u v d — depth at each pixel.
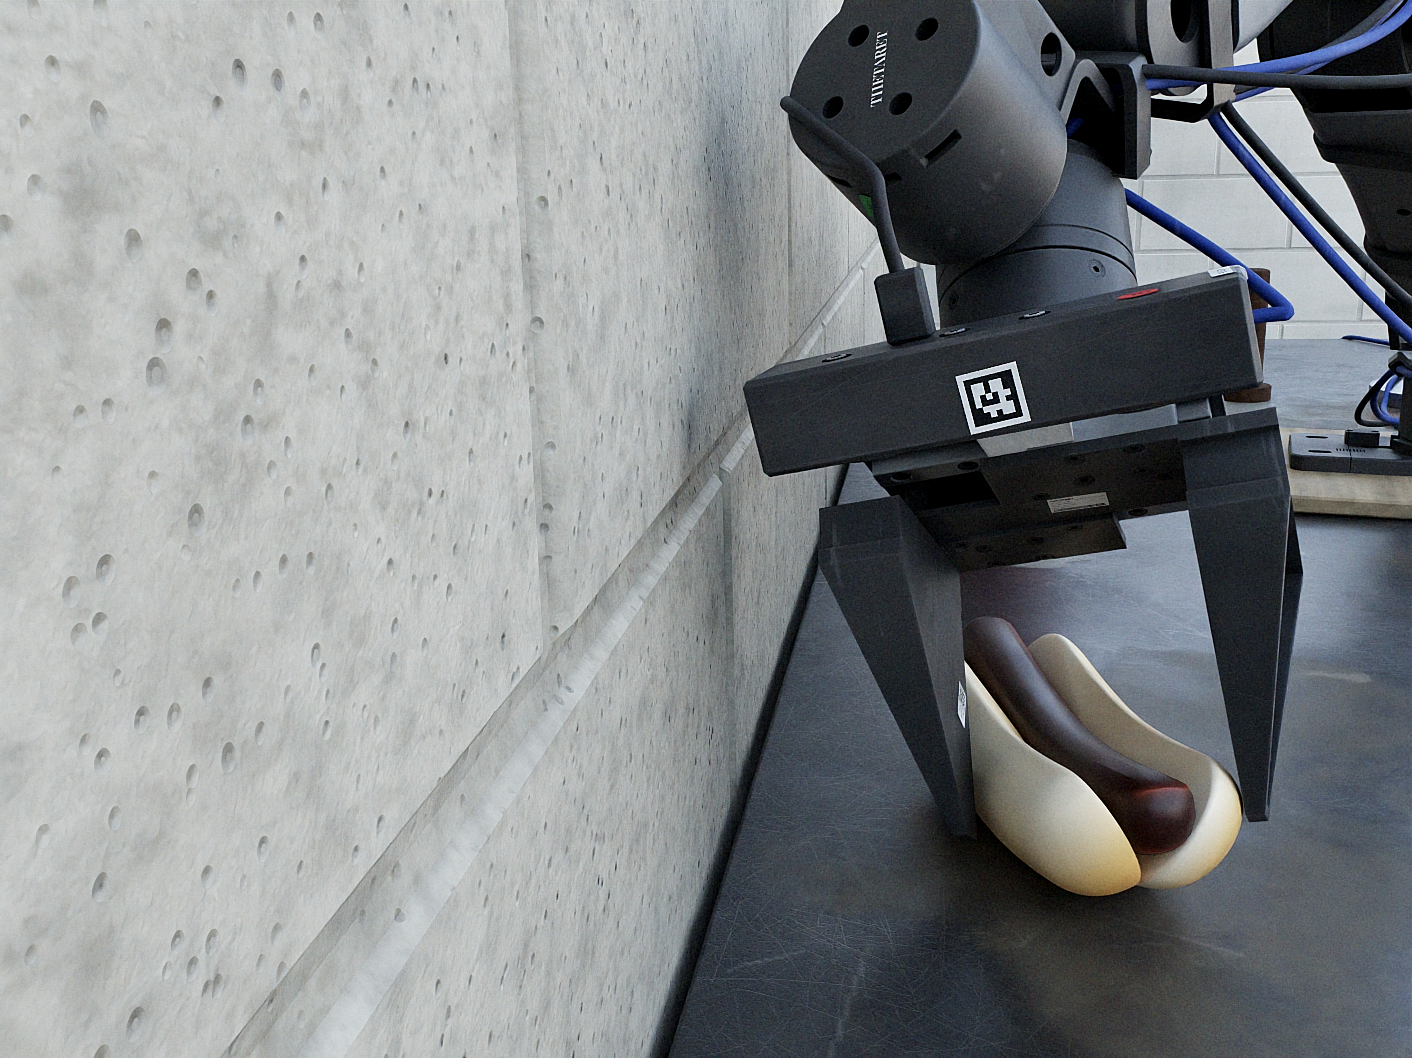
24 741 0.107
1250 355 0.311
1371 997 0.353
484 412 0.213
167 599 0.126
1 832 0.104
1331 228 0.484
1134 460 0.376
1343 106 0.691
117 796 0.119
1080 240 0.411
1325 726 0.516
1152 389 0.321
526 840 0.236
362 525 0.169
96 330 0.115
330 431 0.159
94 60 0.114
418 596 0.188
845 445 0.350
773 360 0.572
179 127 0.126
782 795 0.473
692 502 0.408
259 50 0.141
